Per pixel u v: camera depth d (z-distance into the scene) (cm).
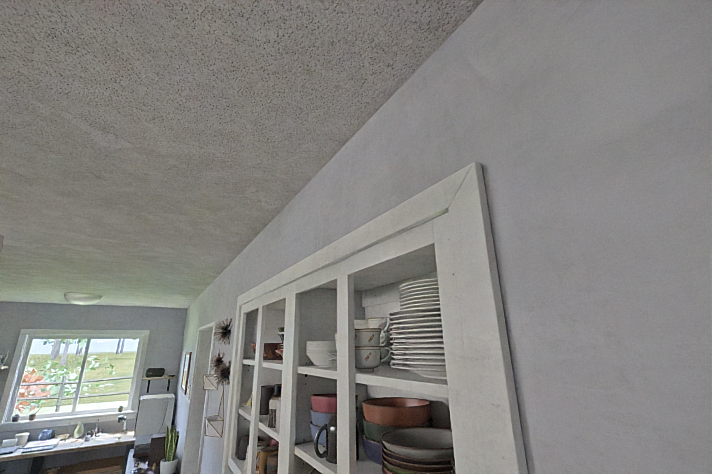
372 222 73.3
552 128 42.3
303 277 108.0
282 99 77.9
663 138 32.4
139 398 436.8
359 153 87.3
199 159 102.3
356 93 76.4
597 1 39.8
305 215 115.7
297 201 125.4
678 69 32.2
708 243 28.7
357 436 88.2
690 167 30.4
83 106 79.2
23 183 115.5
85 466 370.3
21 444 361.8
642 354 31.4
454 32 61.4
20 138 90.9
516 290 43.4
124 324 450.0
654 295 31.3
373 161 80.4
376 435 80.4
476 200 49.0
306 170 109.7
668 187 31.5
